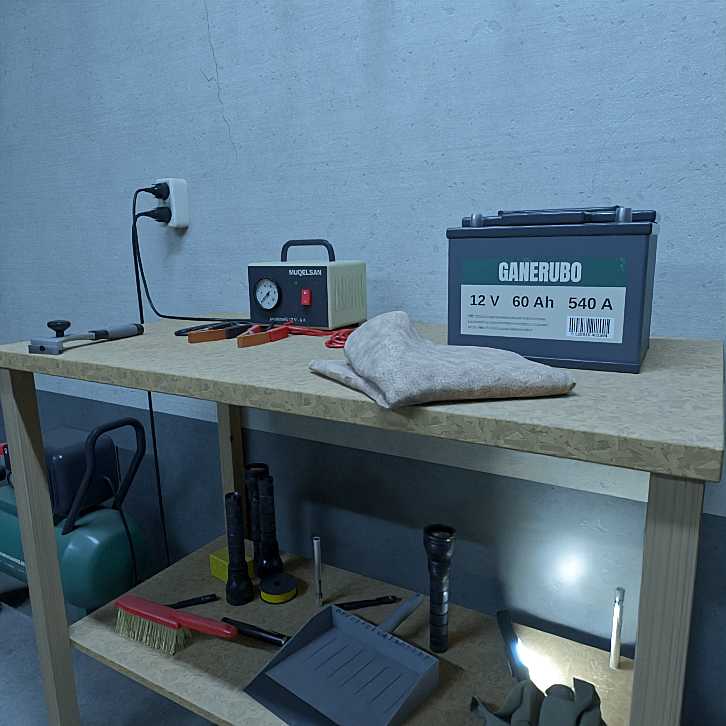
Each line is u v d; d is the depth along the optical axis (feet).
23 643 5.027
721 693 3.336
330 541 4.618
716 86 2.840
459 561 4.054
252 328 3.287
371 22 3.670
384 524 4.322
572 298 2.365
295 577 4.130
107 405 5.766
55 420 6.279
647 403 1.883
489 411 1.830
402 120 3.683
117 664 3.429
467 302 2.578
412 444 4.077
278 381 2.286
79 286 5.651
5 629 5.217
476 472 3.865
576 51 3.119
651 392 2.015
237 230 4.525
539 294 2.424
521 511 3.754
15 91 5.605
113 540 4.862
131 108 4.864
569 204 3.275
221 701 3.126
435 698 3.117
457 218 3.618
